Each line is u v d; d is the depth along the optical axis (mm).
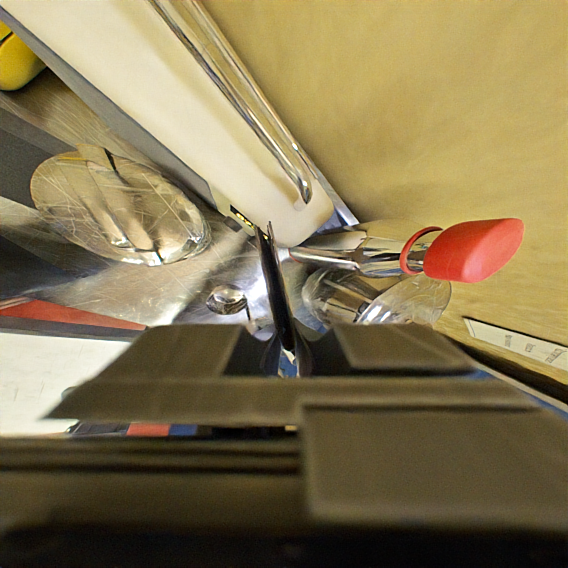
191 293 287
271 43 118
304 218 147
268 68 133
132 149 185
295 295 373
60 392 301
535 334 283
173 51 82
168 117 93
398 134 126
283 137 116
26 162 159
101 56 77
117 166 120
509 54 74
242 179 118
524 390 436
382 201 197
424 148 125
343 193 222
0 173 157
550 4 62
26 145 155
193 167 115
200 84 90
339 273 261
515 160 104
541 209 120
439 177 138
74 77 90
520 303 230
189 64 86
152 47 80
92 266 222
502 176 115
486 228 79
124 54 78
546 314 221
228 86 74
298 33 106
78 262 215
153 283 258
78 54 77
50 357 267
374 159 155
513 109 87
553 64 71
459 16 73
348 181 198
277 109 162
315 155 189
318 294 269
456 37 78
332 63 110
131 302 260
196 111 94
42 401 297
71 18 70
